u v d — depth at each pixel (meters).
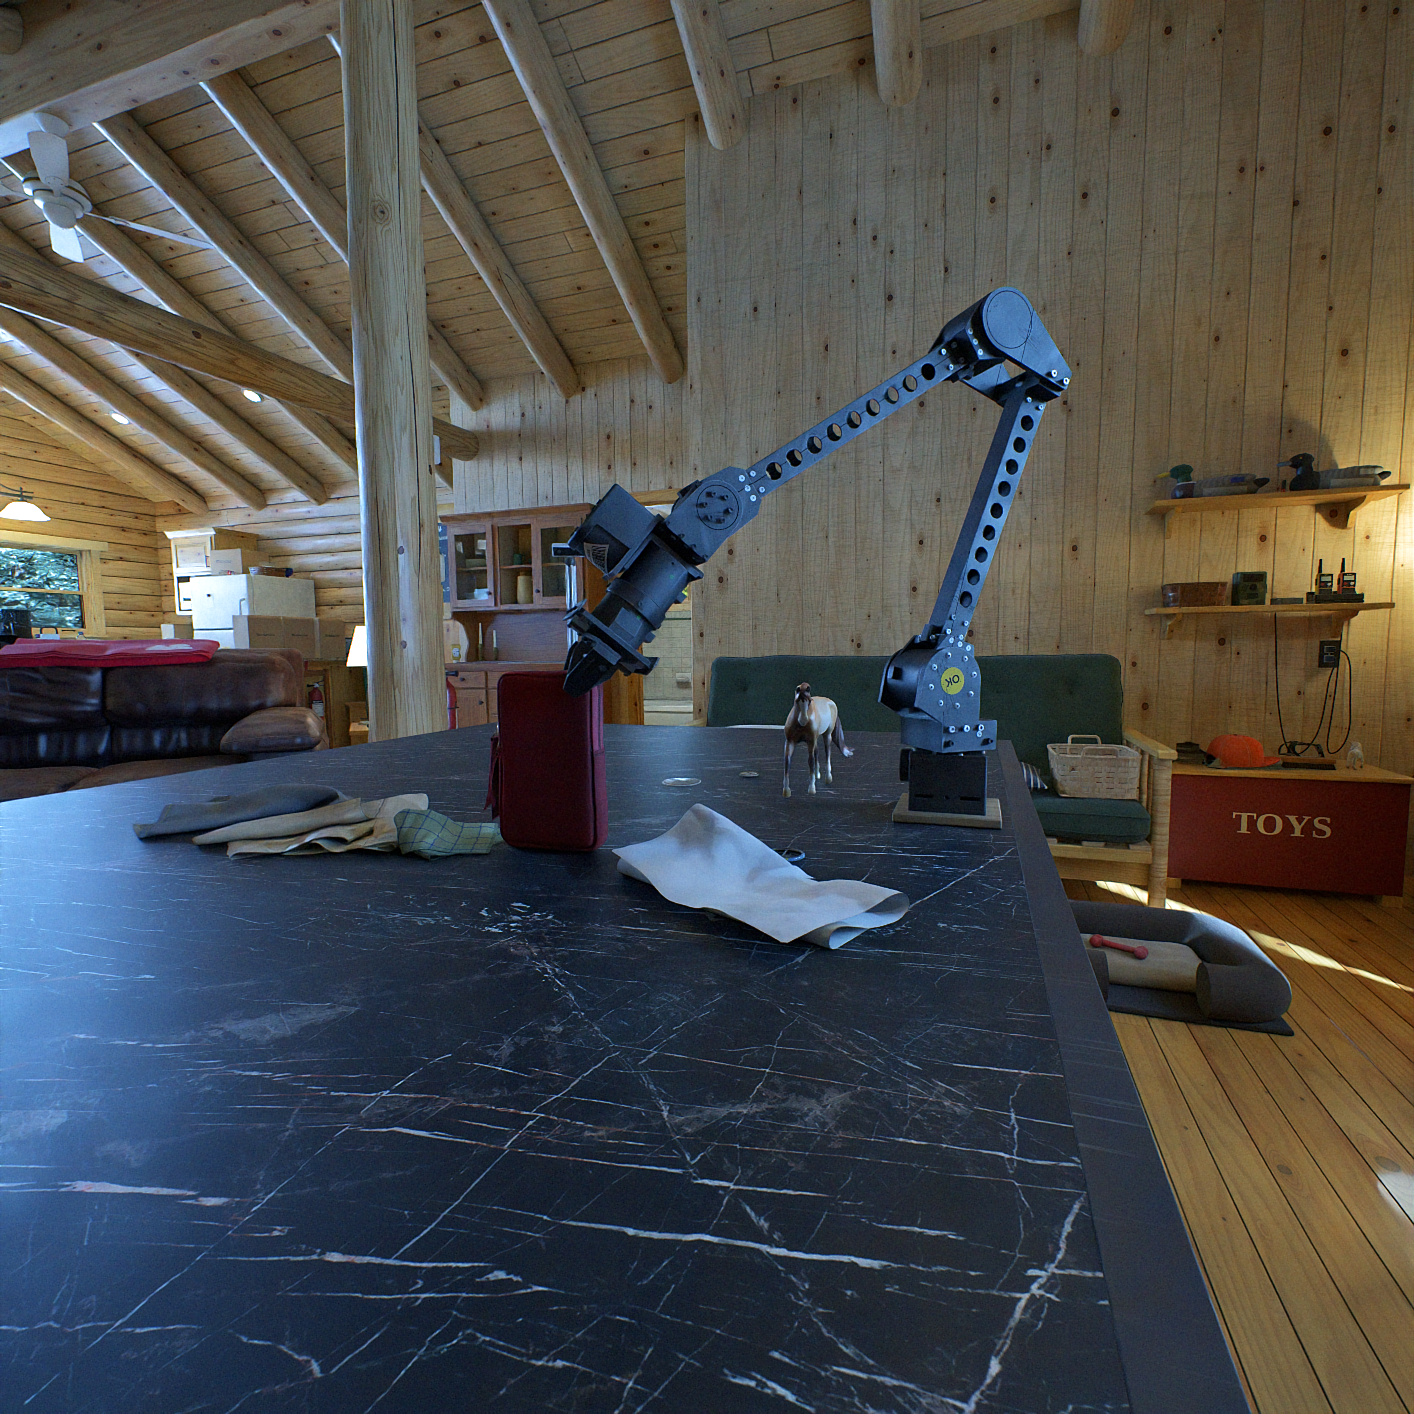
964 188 3.288
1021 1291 0.223
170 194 4.301
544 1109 0.313
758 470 0.726
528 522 5.262
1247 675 3.087
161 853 0.718
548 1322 0.214
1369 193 2.819
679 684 7.787
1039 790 2.684
